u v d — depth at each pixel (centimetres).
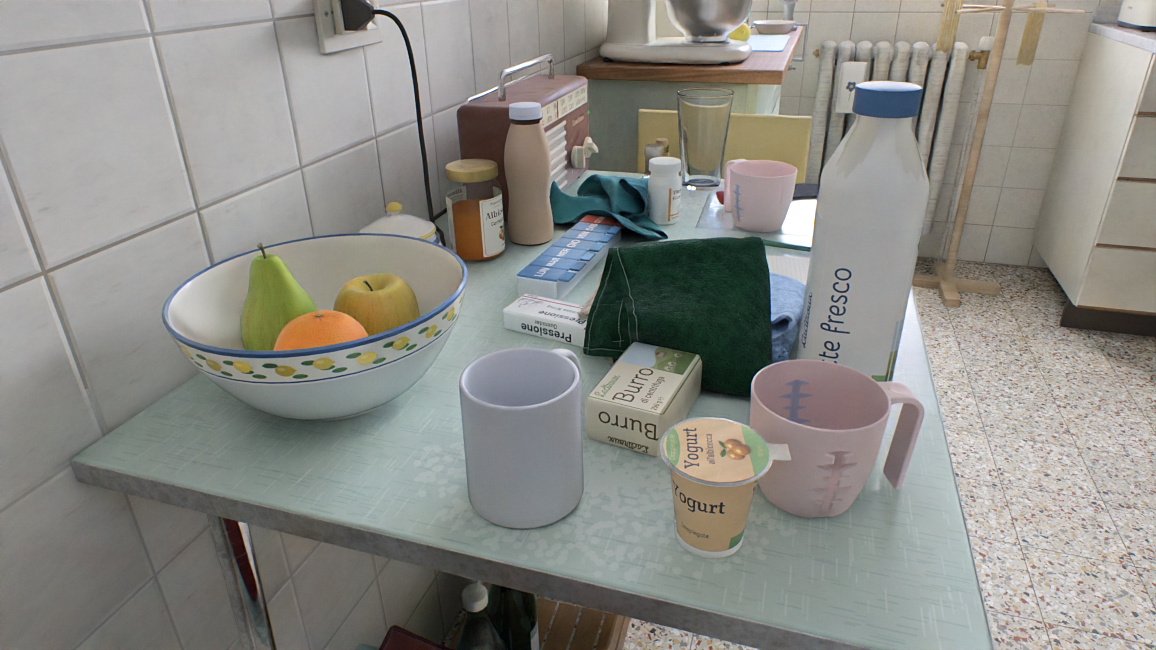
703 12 155.5
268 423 59.9
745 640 42.2
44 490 55.3
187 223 65.2
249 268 67.2
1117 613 133.0
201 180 66.1
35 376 53.6
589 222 94.5
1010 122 259.1
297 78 76.7
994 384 203.3
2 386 51.4
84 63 54.3
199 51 64.2
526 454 45.5
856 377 50.3
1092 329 230.4
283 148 75.9
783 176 93.9
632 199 103.5
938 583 43.5
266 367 50.5
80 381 57.1
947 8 225.1
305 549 87.9
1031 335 228.4
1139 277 213.7
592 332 66.7
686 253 65.1
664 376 57.6
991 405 194.0
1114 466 170.3
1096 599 135.9
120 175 58.3
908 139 49.7
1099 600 135.7
